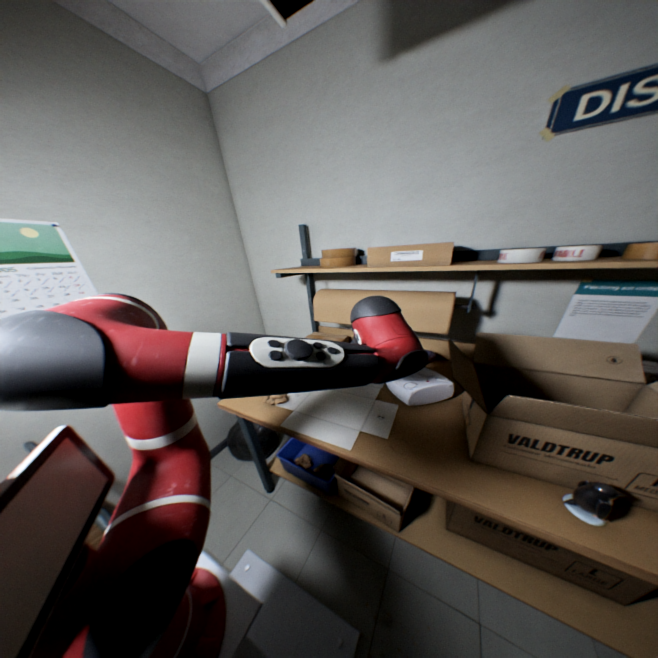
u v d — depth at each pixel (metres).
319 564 0.942
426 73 0.742
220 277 1.329
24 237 0.712
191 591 0.421
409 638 0.751
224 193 1.266
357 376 0.276
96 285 0.874
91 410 0.921
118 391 0.179
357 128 0.893
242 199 1.286
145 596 0.258
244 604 0.436
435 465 0.591
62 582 0.243
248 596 0.446
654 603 0.692
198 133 1.100
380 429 0.717
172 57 0.941
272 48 0.896
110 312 0.239
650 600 0.698
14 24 0.640
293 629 0.776
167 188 1.025
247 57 0.944
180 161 1.053
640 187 0.652
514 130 0.712
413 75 0.758
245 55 0.941
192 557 0.304
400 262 0.786
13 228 0.692
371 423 0.744
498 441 0.535
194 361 0.200
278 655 0.727
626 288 0.755
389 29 0.735
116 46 0.818
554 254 0.681
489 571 0.780
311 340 0.274
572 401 0.674
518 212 0.792
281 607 0.826
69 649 0.245
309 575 0.912
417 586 0.865
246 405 0.876
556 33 0.602
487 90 0.700
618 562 0.399
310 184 1.075
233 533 1.066
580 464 0.480
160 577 0.271
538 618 0.775
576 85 0.624
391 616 0.798
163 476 0.373
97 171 0.827
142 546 0.287
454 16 0.665
